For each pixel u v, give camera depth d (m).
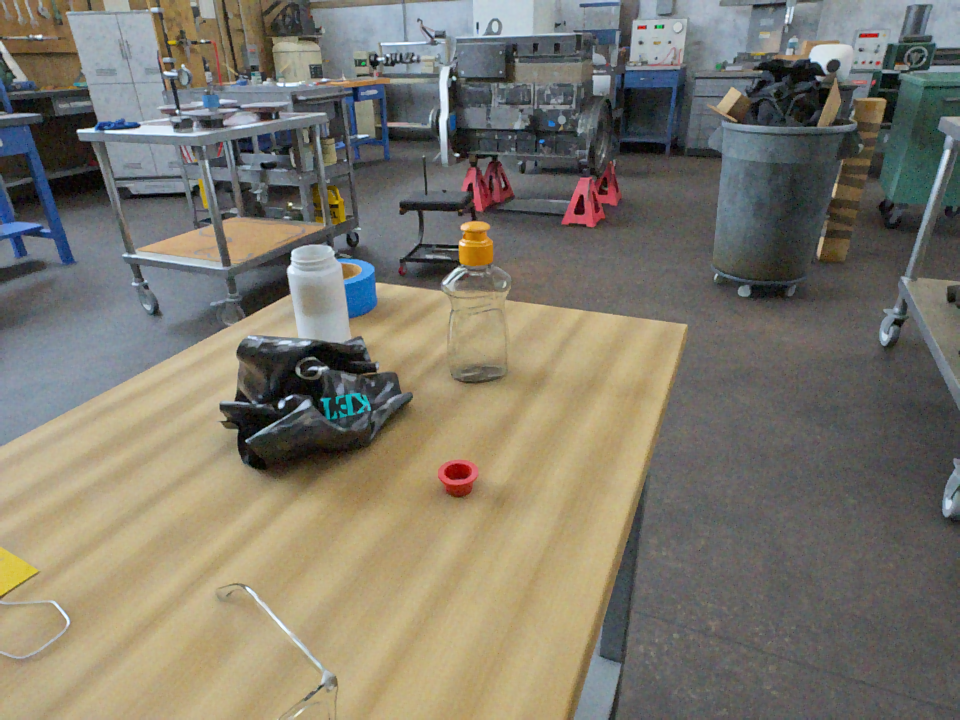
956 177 3.713
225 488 0.487
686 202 4.848
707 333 2.668
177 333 2.808
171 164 5.361
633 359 0.668
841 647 1.279
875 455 1.862
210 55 7.215
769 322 2.756
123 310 3.079
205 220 3.913
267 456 0.475
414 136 8.803
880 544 1.536
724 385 2.262
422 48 8.206
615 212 4.617
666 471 1.818
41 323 2.954
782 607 1.373
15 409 2.233
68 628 0.371
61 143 5.834
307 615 0.375
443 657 0.347
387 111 8.633
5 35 5.242
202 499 0.476
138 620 0.375
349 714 0.319
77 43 4.896
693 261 3.545
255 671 0.342
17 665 0.349
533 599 0.382
